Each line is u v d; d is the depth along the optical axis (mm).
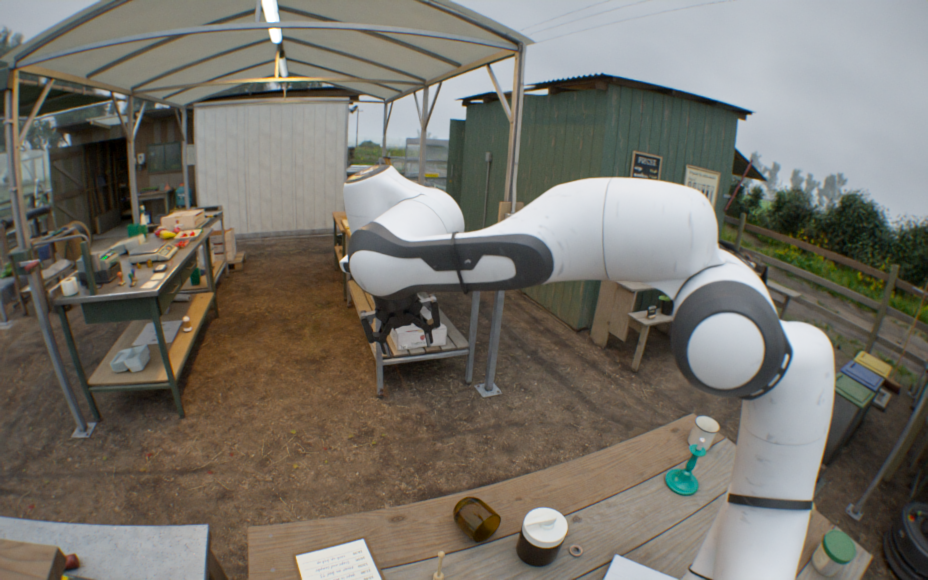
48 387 2037
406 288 465
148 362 2151
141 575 499
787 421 289
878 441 1870
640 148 3145
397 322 703
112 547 529
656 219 333
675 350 311
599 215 362
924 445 1366
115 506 1376
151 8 1386
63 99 1857
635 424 2378
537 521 684
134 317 1829
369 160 11043
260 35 2654
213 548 1342
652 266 351
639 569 656
